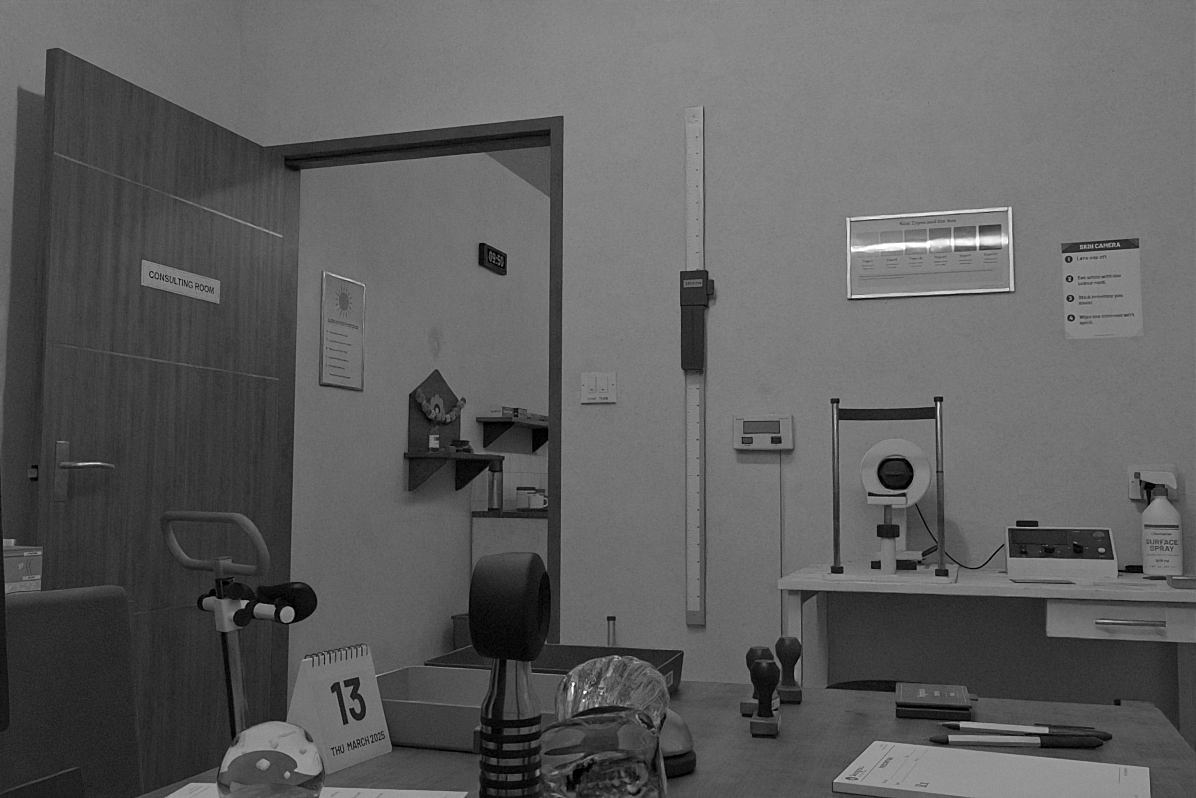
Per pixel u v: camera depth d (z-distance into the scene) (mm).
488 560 541
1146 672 2897
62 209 2868
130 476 3081
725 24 3376
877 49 3230
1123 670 2913
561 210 3486
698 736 1011
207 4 3745
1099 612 2426
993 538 3035
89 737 1202
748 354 3279
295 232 3943
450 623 5387
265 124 3856
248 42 3903
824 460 3189
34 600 1174
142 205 3147
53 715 1167
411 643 5010
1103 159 3021
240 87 3899
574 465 3419
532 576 531
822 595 3100
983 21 3144
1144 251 2973
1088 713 1122
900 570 2763
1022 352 3047
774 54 3322
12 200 2963
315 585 4289
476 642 530
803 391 3222
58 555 2833
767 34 3333
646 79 3440
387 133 3706
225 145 3505
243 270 3580
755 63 3338
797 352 3235
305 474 4240
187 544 3298
